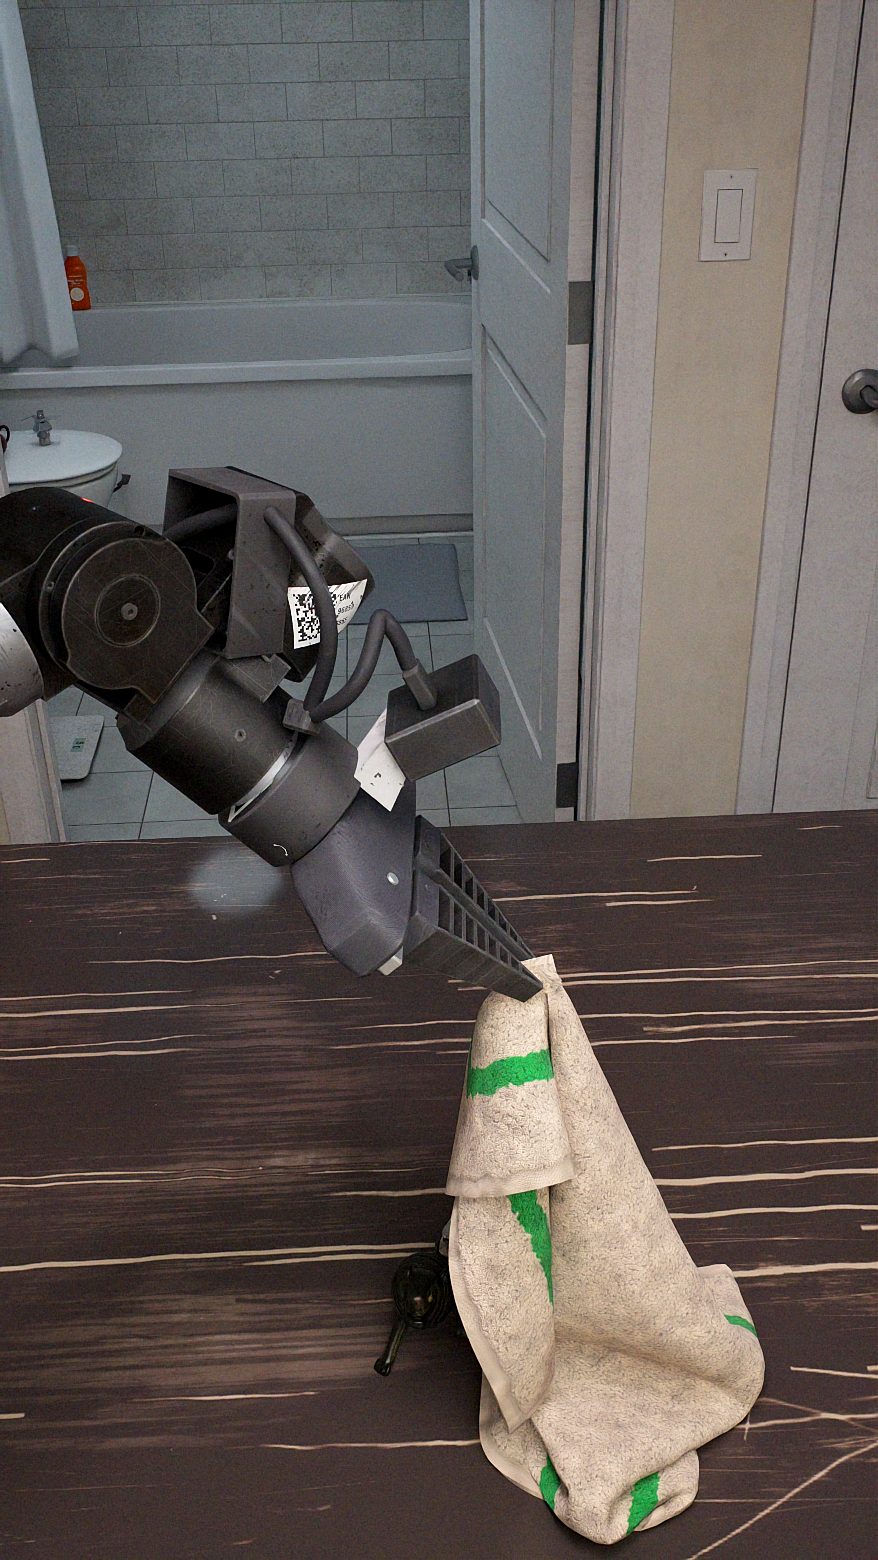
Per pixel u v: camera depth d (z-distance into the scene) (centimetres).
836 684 231.9
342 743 61.0
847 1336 83.4
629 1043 105.0
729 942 114.9
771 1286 86.5
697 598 222.8
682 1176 94.0
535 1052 66.9
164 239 449.2
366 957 58.1
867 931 115.8
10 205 382.0
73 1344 83.8
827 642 228.1
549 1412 75.4
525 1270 70.2
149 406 400.4
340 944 58.0
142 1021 107.9
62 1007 109.4
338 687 342.9
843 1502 74.8
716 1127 97.7
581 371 216.9
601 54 261.4
